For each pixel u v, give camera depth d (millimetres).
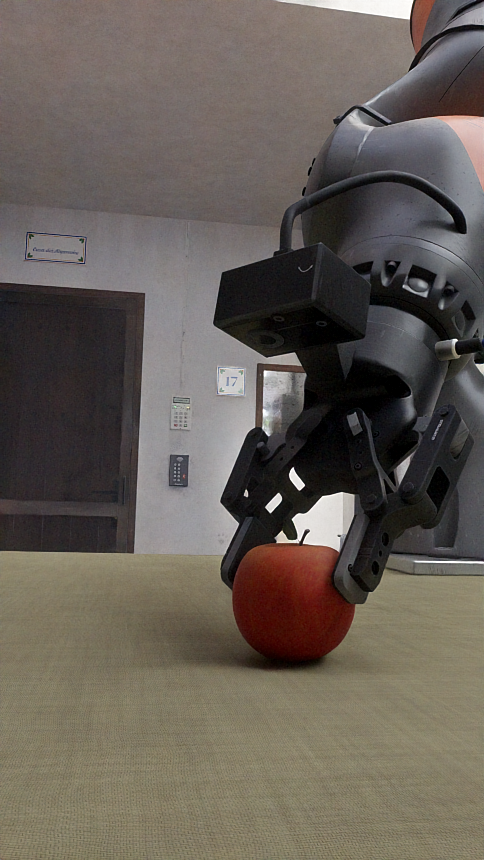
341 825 181
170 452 3884
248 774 214
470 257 457
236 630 464
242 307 391
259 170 3407
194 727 258
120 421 3870
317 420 427
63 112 2950
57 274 3875
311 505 437
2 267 3833
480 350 425
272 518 427
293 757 230
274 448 458
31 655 371
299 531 3955
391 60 2548
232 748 237
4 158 3361
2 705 279
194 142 3162
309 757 230
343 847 169
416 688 325
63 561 968
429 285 446
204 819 182
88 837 171
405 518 368
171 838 171
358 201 498
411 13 775
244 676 338
